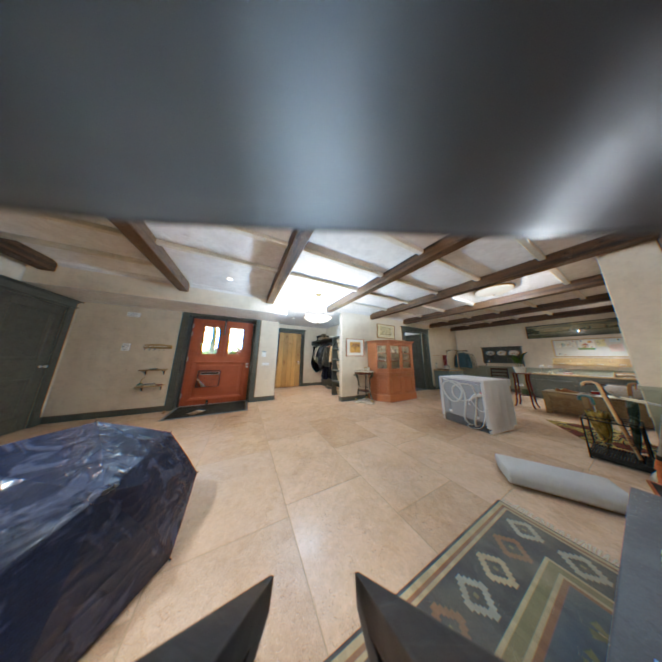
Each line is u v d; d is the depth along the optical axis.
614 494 1.037
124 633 0.559
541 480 1.172
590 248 1.574
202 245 1.709
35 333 2.087
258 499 1.088
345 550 0.805
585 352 3.786
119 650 0.526
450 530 0.903
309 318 2.780
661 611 0.237
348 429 2.159
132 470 0.791
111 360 2.632
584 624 0.584
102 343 2.618
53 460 0.695
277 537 0.860
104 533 0.620
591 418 1.714
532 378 4.152
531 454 1.633
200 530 0.891
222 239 1.618
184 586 0.674
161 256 1.738
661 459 1.214
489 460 1.530
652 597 0.251
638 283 1.475
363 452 1.639
